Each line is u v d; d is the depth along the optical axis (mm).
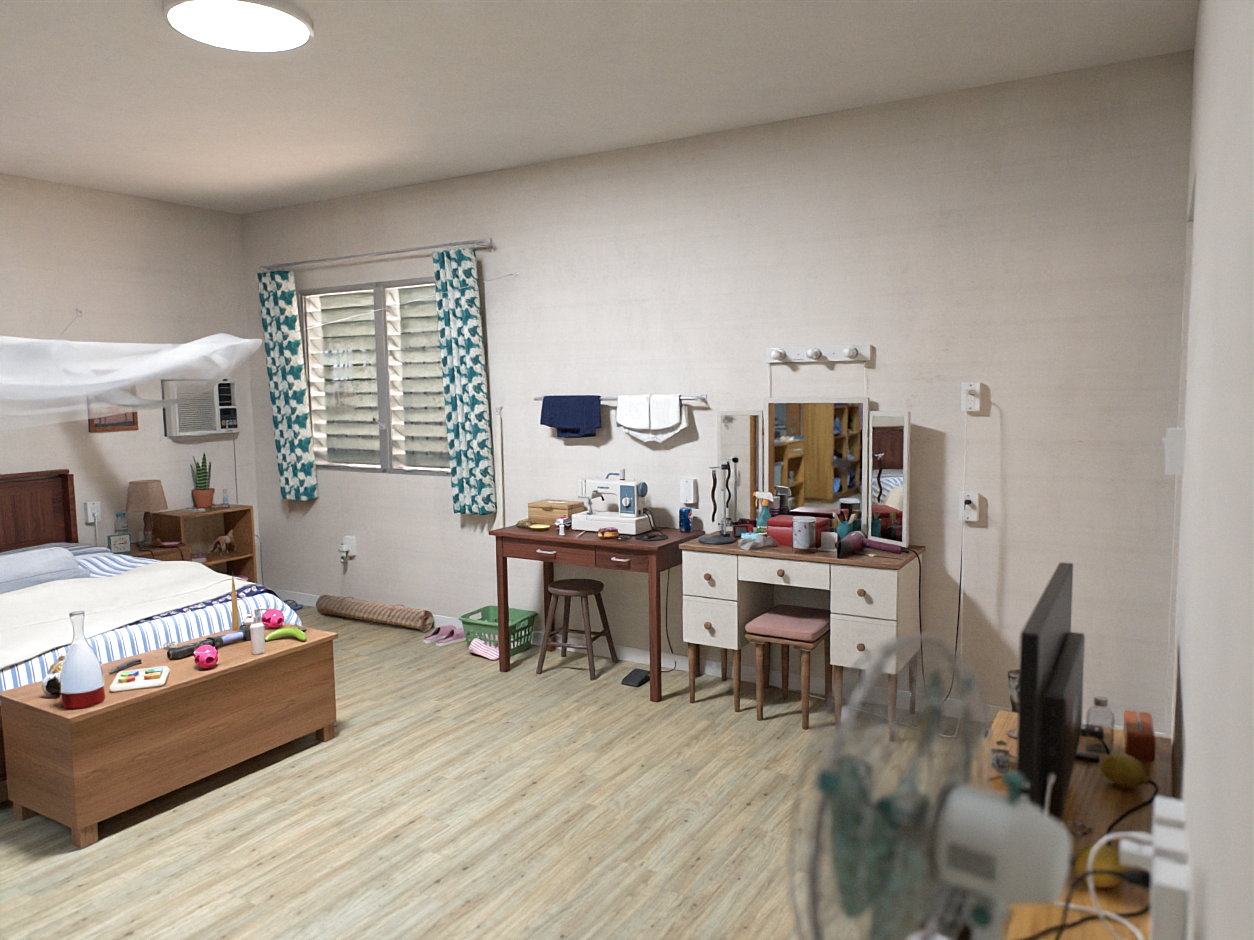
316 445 6069
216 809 3202
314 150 4527
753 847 2884
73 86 3517
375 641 5274
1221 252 1065
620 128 4219
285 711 3604
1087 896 1624
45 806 3017
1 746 3176
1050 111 3561
